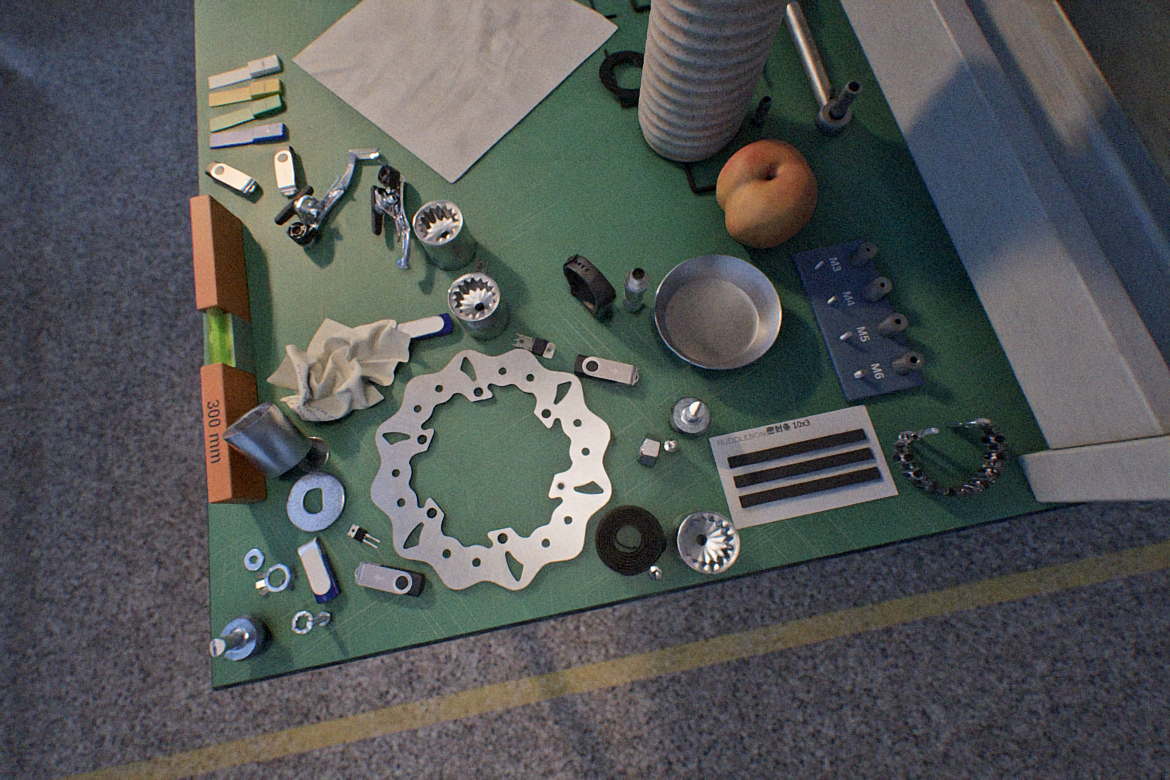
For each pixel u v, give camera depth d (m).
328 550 0.422
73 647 1.167
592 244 0.479
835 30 0.523
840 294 0.445
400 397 0.452
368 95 0.537
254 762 1.085
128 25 1.647
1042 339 0.374
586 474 0.420
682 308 0.448
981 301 0.419
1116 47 0.287
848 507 0.406
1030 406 0.396
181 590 1.185
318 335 0.467
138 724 1.118
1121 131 0.372
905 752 1.018
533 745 1.061
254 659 0.404
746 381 0.437
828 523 0.404
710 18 0.349
